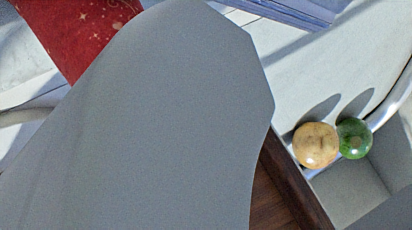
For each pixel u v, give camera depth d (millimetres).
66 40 312
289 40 610
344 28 649
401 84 902
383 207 111
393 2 654
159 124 57
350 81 809
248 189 58
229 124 65
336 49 689
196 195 53
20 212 59
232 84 75
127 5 313
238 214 55
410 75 868
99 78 62
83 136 53
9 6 390
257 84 81
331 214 1152
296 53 645
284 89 715
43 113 508
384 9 658
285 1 257
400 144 1052
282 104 754
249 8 251
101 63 66
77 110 60
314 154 817
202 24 87
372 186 1166
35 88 484
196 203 52
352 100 887
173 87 64
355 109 935
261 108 75
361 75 811
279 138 353
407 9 693
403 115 1006
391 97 947
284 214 350
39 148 67
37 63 456
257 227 348
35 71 463
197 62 73
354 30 667
